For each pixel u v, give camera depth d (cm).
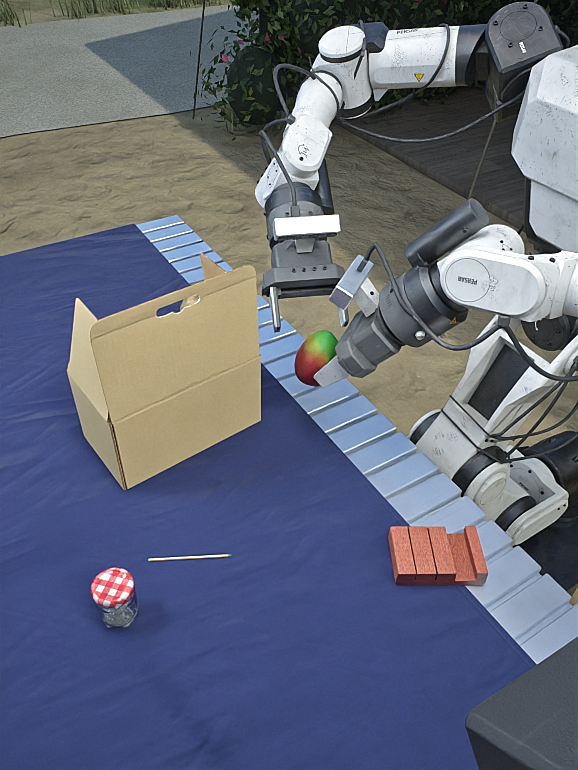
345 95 109.5
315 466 90.9
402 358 240.7
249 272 79.9
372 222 320.9
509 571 79.0
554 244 100.3
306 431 96.0
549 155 92.6
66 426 95.5
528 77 98.4
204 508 84.9
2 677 67.6
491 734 8.8
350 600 75.4
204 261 87.8
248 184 350.2
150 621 72.8
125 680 67.7
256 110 383.5
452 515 85.1
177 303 120.2
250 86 373.4
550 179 94.3
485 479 117.6
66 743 63.0
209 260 86.4
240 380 89.0
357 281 78.7
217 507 85.0
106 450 85.0
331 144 396.5
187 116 426.9
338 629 72.7
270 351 110.3
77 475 88.5
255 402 93.9
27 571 77.1
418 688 67.9
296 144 94.3
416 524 83.9
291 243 92.2
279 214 92.9
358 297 79.8
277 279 90.3
